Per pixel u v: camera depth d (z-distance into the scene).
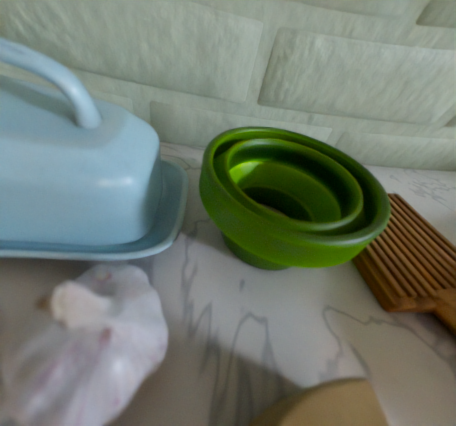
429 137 0.305
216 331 0.137
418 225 0.221
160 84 0.228
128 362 0.090
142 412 0.110
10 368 0.087
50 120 0.129
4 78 0.147
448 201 0.285
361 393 0.091
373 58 0.232
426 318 0.172
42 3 0.190
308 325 0.150
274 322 0.147
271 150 0.188
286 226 0.122
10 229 0.138
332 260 0.123
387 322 0.163
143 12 0.194
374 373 0.140
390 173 0.311
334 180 0.174
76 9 0.192
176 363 0.123
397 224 0.214
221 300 0.150
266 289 0.161
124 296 0.097
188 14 0.196
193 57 0.215
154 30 0.201
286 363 0.133
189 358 0.126
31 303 0.132
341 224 0.128
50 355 0.084
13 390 0.084
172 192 0.196
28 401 0.082
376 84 0.249
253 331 0.141
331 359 0.140
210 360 0.127
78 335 0.087
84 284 0.101
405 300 0.164
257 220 0.112
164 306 0.141
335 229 0.127
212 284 0.156
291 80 0.236
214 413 0.114
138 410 0.111
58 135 0.121
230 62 0.220
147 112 0.248
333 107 0.260
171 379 0.119
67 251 0.141
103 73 0.220
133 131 0.145
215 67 0.222
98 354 0.086
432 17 0.218
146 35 0.203
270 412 0.100
